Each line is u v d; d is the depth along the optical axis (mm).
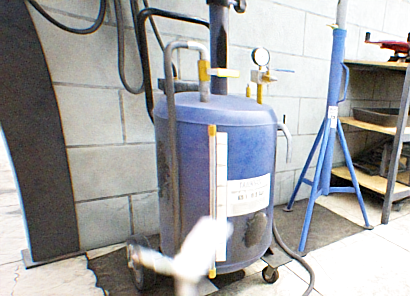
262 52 1068
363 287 1379
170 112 924
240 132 1001
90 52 1247
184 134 970
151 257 267
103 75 1288
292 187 2121
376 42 1969
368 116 2048
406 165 2443
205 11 1468
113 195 1429
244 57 1648
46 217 1298
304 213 2019
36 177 1246
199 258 314
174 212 1001
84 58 1241
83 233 1398
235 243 1112
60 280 1253
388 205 1944
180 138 977
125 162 1422
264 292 1283
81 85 1256
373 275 1469
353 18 2067
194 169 999
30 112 1190
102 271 1318
